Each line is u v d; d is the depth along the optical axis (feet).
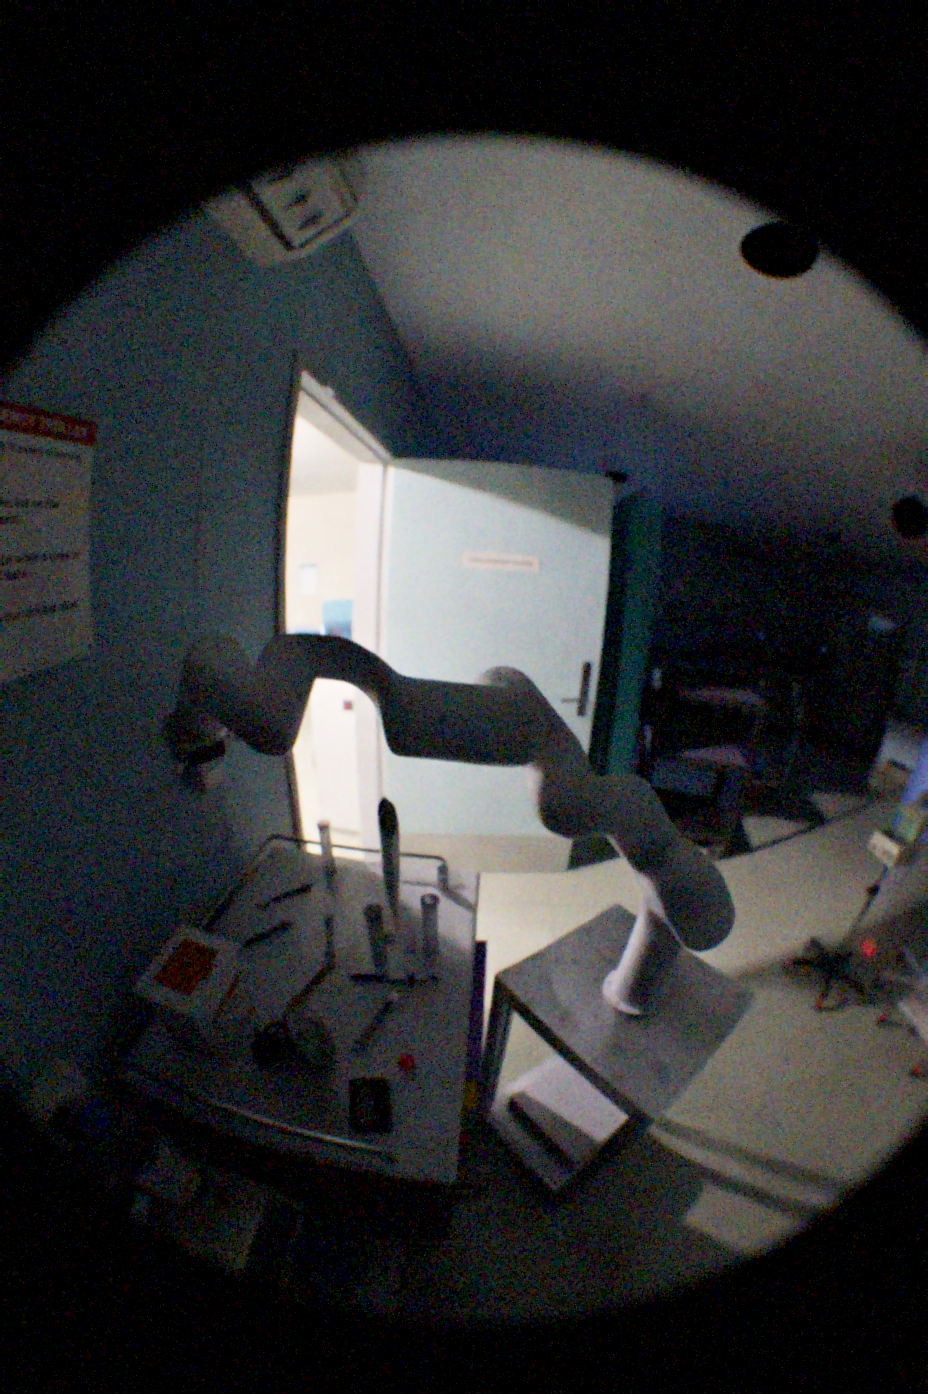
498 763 1.485
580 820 1.478
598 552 6.027
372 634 6.411
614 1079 1.749
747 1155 2.596
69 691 1.208
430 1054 1.608
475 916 2.554
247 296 1.539
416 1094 1.401
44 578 0.985
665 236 2.050
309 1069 1.437
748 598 17.386
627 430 7.794
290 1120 1.180
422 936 2.350
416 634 6.321
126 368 1.023
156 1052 1.277
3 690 0.881
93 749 1.365
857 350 2.554
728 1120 3.077
